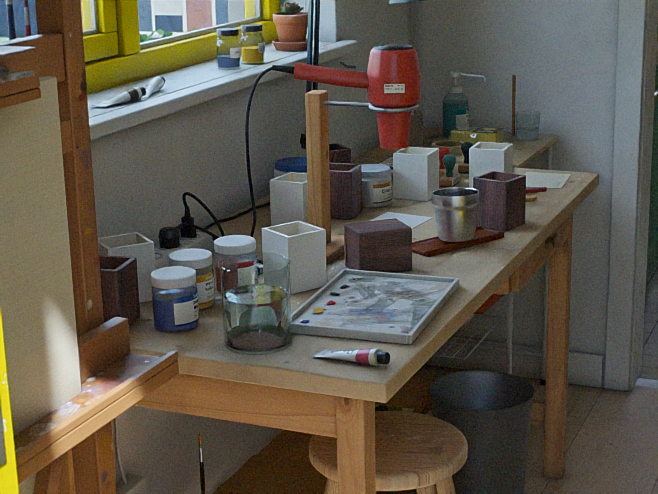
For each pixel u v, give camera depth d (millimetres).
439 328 2008
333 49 3084
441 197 2408
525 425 2949
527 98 3613
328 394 1835
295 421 1932
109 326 1719
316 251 2200
